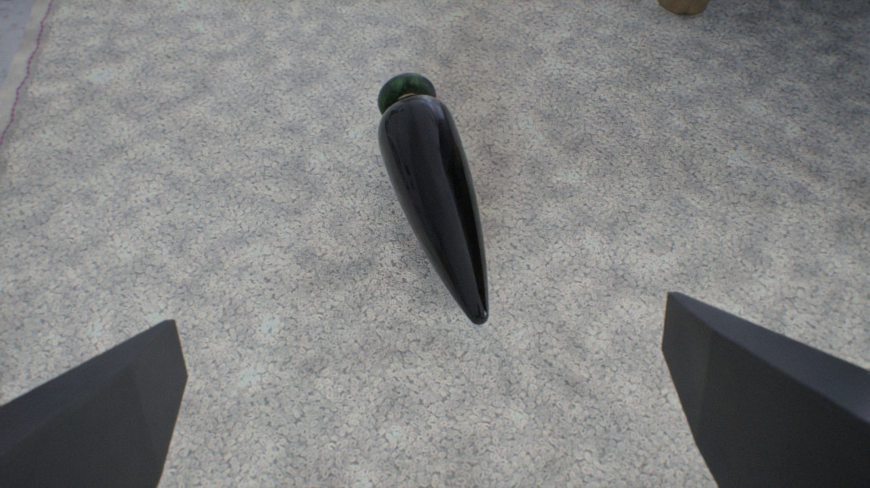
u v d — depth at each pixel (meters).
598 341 0.169
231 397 0.159
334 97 0.227
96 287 0.178
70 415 0.070
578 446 0.152
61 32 0.249
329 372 0.163
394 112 0.188
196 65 0.237
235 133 0.216
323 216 0.194
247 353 0.166
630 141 0.214
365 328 0.171
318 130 0.217
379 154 0.210
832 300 0.177
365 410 0.157
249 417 0.156
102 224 0.192
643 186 0.202
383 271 0.182
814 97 0.228
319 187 0.201
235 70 0.236
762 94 0.229
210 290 0.178
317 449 0.151
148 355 0.086
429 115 0.186
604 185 0.202
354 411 0.157
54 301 0.176
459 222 0.169
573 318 0.173
